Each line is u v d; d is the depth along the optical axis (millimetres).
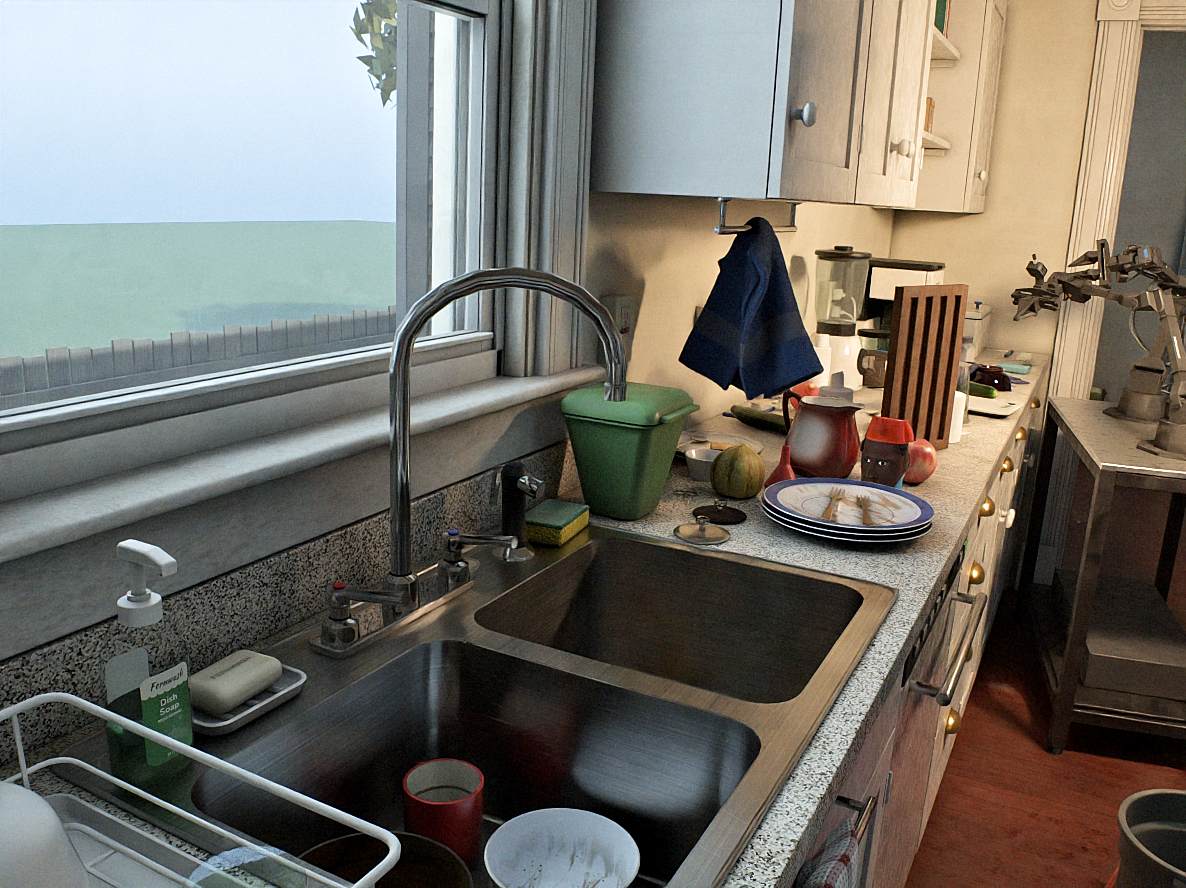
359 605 1148
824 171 1614
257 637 1045
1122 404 3005
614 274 1705
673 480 1730
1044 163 3440
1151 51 6278
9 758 803
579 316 1576
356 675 983
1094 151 3345
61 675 838
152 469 940
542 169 1440
